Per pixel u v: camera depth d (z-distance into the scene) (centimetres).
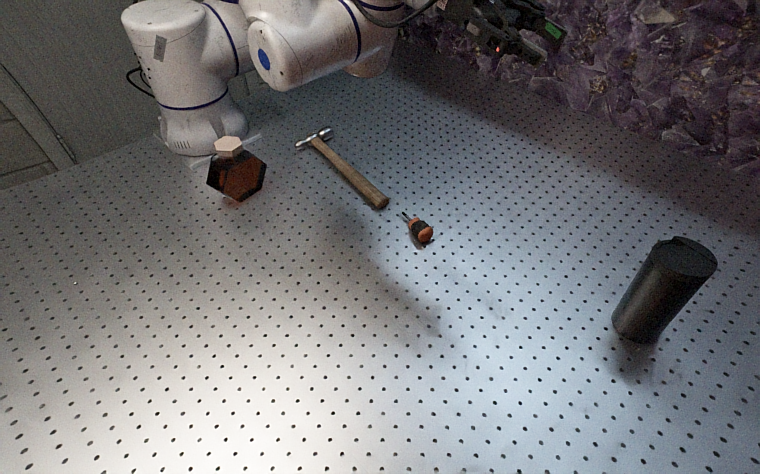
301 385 66.6
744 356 69.6
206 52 93.2
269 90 128.3
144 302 77.5
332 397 65.3
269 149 108.4
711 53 92.8
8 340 73.5
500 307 75.7
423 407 64.1
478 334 72.2
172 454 60.4
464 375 67.4
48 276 82.1
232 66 98.9
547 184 97.9
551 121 115.2
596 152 105.7
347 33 66.0
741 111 94.3
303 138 111.6
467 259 83.2
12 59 178.3
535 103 121.4
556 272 80.9
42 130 193.2
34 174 201.1
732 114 95.4
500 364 68.6
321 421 63.0
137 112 214.5
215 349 71.0
